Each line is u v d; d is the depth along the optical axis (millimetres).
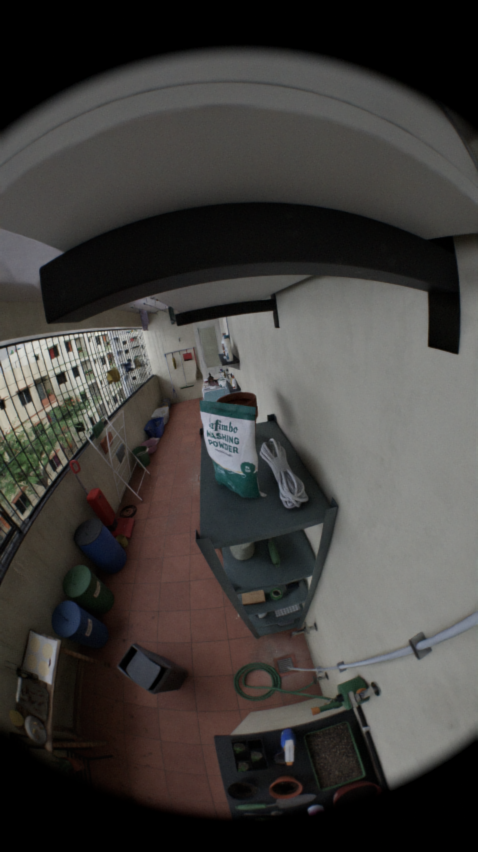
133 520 2374
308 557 718
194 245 83
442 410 170
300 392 621
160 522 2372
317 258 92
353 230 83
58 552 1305
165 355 5671
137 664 707
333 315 345
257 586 650
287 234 85
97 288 83
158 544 2082
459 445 151
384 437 288
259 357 1077
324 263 95
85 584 1205
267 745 203
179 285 114
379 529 319
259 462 745
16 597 655
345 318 312
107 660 898
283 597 854
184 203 66
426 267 94
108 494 2489
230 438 522
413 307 170
